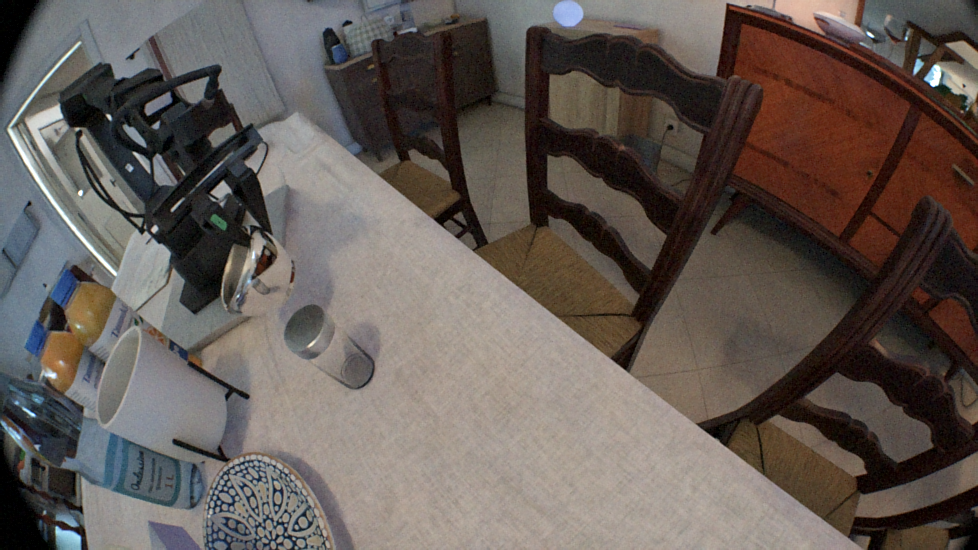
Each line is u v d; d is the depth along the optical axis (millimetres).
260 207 267
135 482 109
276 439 252
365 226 435
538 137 647
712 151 332
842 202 702
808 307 983
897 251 163
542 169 711
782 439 392
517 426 244
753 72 742
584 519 188
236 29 1110
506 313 303
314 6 1425
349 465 236
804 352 870
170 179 1291
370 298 358
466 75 2190
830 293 991
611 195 1582
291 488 208
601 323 629
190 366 209
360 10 1665
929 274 127
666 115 1554
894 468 181
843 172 650
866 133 506
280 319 360
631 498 188
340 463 237
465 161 1968
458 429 252
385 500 215
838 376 757
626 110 1408
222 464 225
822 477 309
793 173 831
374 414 270
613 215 1484
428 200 973
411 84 1931
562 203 711
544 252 773
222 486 188
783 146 811
